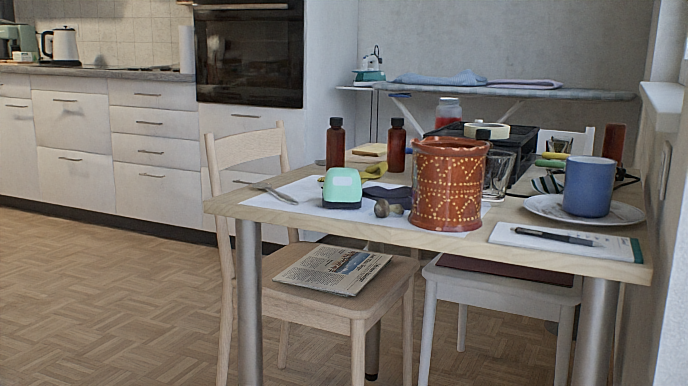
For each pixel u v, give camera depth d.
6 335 2.124
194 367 1.939
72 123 3.305
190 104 2.928
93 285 2.582
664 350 0.748
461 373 1.938
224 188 2.944
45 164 3.468
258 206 1.058
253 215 1.053
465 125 1.323
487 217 1.023
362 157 1.505
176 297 2.477
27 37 3.813
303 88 2.674
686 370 0.742
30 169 3.533
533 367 1.985
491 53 2.829
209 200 1.096
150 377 1.875
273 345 2.094
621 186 1.278
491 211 1.063
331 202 1.034
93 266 2.804
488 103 2.882
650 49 2.216
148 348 2.054
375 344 1.845
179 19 3.552
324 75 2.799
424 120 3.037
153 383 1.842
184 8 3.521
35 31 3.861
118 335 2.142
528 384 1.882
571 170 1.004
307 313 1.433
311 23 2.625
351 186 1.031
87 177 3.341
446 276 1.567
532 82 2.431
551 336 2.207
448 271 1.600
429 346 1.646
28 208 3.721
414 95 3.033
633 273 0.802
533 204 1.071
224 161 1.538
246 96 2.758
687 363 0.740
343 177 1.035
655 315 0.846
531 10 2.715
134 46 3.741
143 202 3.197
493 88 2.453
